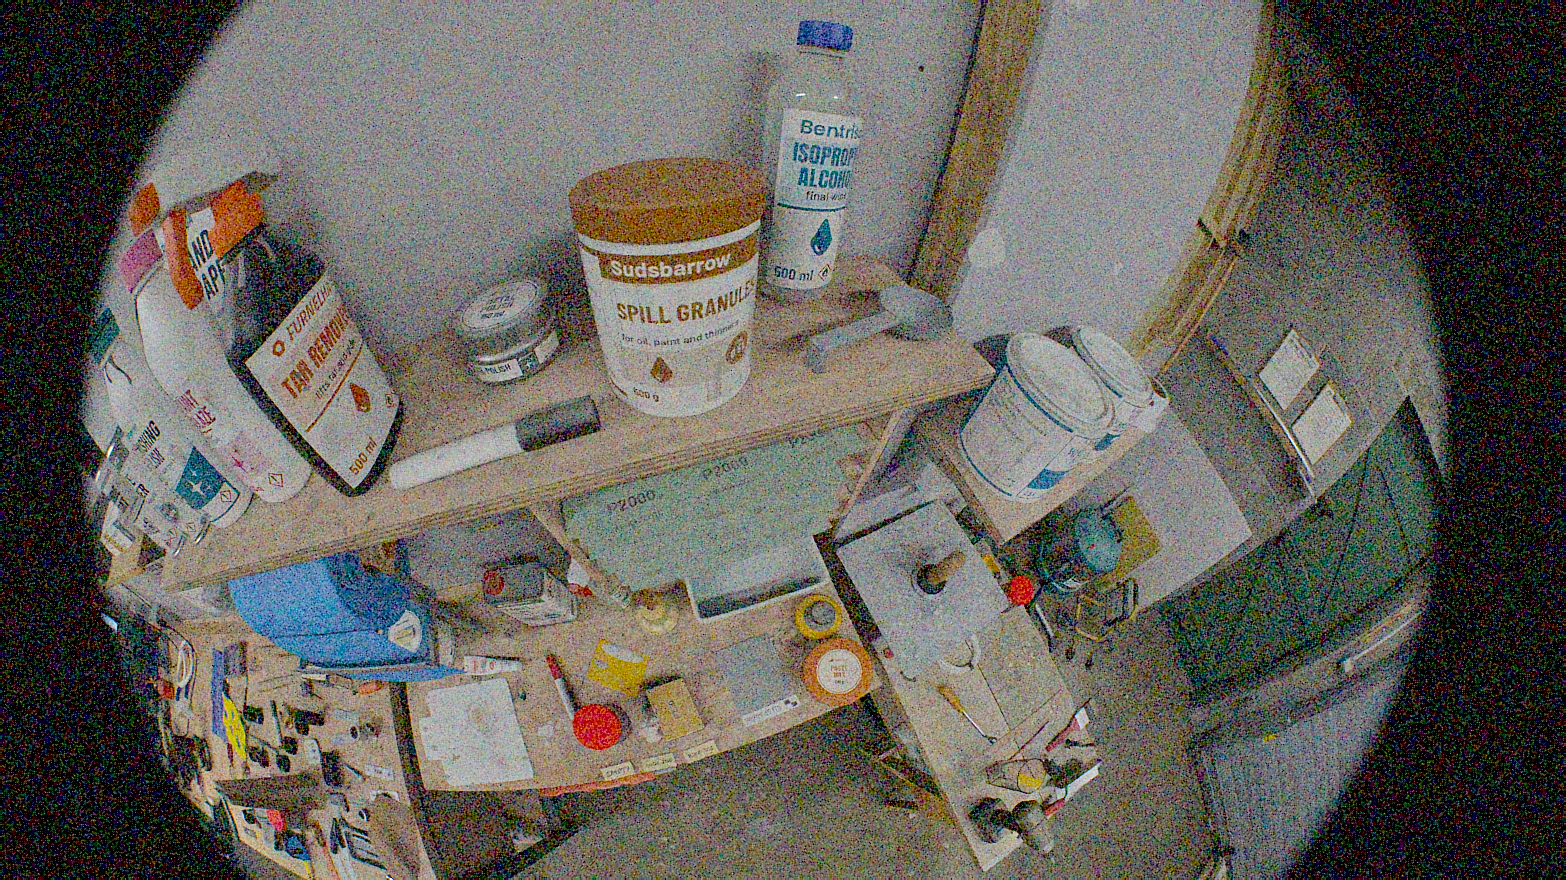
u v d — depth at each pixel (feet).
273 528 0.391
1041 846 1.047
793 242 0.822
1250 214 1.738
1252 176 1.178
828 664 1.911
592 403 0.627
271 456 0.370
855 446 1.061
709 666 1.996
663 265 0.463
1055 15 0.386
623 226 0.414
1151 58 0.425
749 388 0.760
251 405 0.309
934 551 2.594
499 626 1.935
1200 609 3.809
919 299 0.965
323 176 0.347
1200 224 1.673
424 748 1.270
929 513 2.792
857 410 0.772
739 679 1.959
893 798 3.374
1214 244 2.120
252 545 0.341
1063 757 1.880
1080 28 0.404
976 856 1.446
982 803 1.725
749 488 0.960
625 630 2.070
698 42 0.558
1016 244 1.048
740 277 0.546
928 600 2.361
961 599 2.367
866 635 2.694
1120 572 4.822
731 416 0.712
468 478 0.572
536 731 1.582
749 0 0.496
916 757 3.021
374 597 0.799
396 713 1.378
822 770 3.652
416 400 0.669
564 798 3.017
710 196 0.418
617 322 0.546
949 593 2.394
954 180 0.992
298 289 0.282
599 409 0.696
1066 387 1.174
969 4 0.532
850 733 3.974
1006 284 1.197
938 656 2.115
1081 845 2.285
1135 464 4.794
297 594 0.547
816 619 2.062
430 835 0.922
